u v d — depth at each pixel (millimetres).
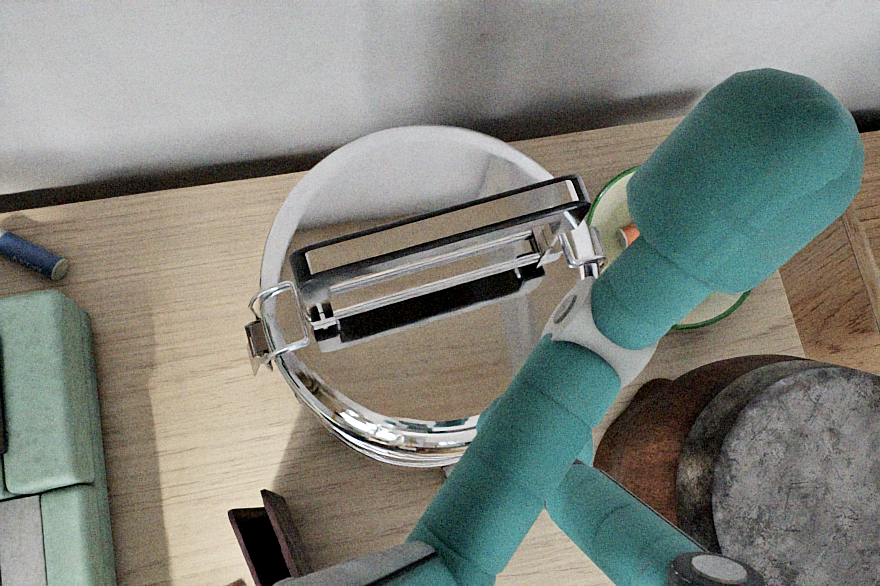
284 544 360
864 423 319
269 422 476
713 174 101
